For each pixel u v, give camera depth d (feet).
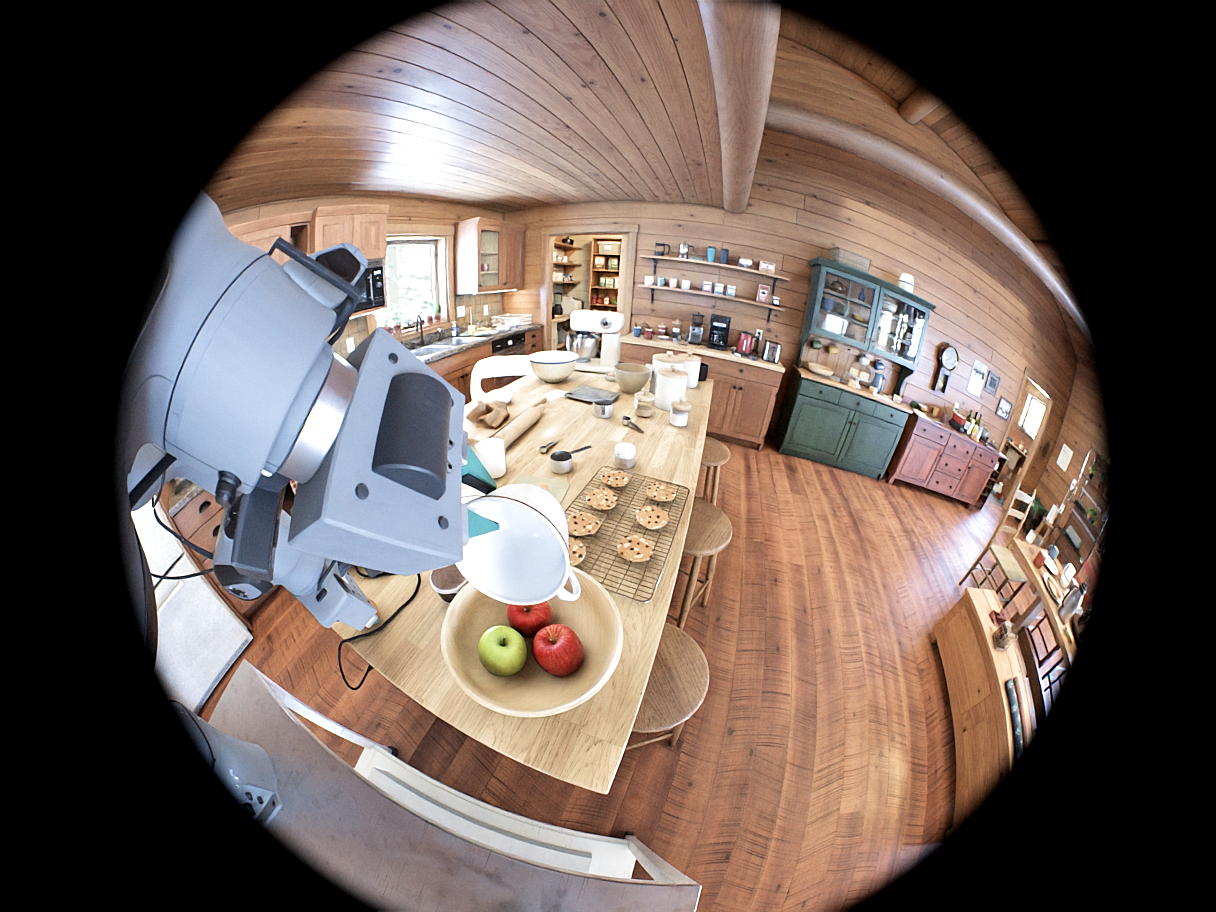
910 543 6.378
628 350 9.876
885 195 5.113
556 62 1.510
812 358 9.368
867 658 3.894
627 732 1.178
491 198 7.667
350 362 0.409
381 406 0.395
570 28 0.859
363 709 2.829
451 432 0.551
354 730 2.493
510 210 9.593
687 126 3.146
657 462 3.251
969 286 5.064
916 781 1.562
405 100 1.535
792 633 4.585
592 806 2.394
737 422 9.924
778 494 8.144
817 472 9.330
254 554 0.300
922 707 2.691
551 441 3.493
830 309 7.783
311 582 0.909
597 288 16.307
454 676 1.092
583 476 2.959
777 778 2.523
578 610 1.674
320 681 2.890
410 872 0.381
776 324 9.306
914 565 5.673
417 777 1.921
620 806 2.408
